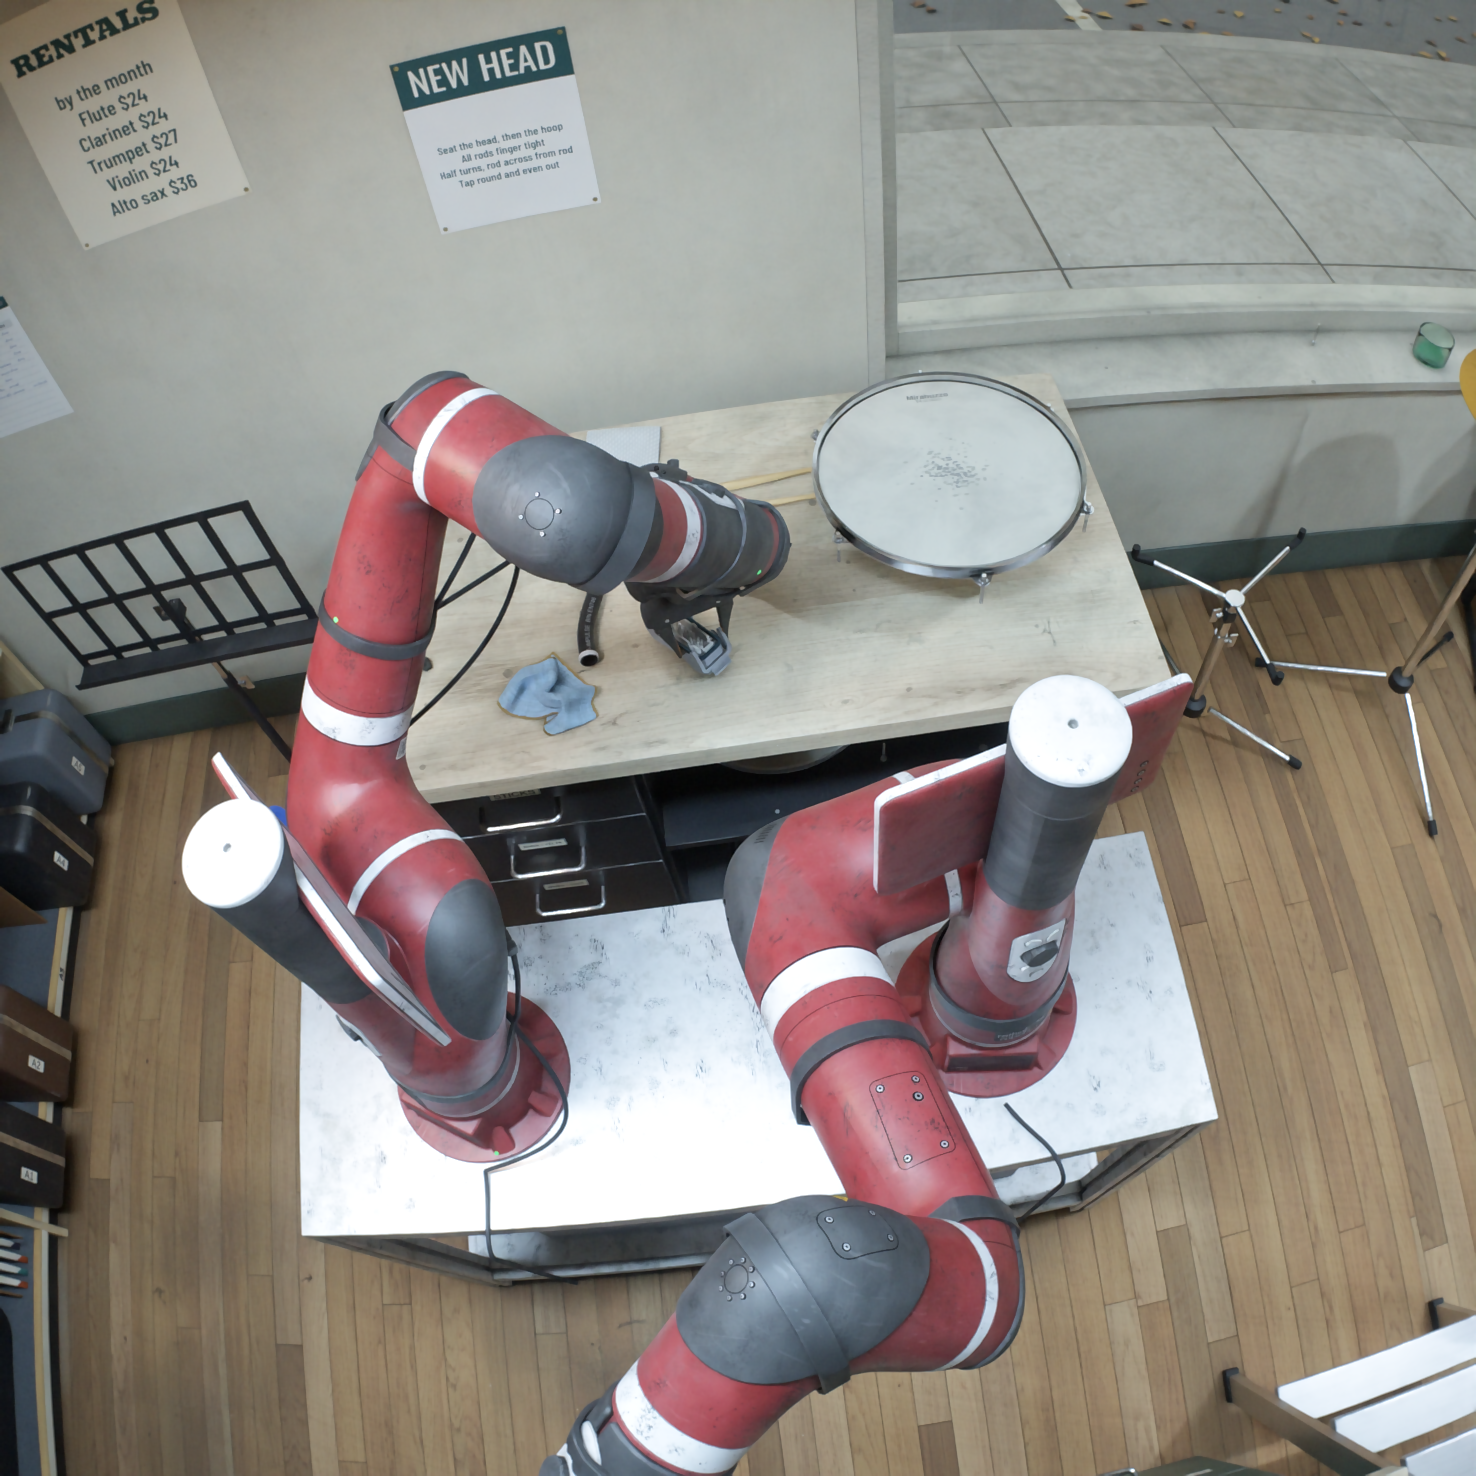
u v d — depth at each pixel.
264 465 1.844
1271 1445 1.540
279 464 1.849
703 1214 1.185
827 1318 0.546
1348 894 2.050
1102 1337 1.691
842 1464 1.624
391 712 0.986
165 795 2.409
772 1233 0.573
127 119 1.215
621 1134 1.206
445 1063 1.013
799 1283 0.547
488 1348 1.767
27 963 2.102
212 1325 1.792
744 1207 1.156
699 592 1.035
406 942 0.950
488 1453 1.665
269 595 2.141
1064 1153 1.152
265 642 1.650
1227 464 2.126
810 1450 1.642
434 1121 1.203
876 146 1.470
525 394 1.810
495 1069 1.086
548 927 1.340
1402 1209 1.721
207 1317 1.800
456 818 1.628
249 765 2.428
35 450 1.691
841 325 1.762
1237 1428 1.568
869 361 1.836
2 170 1.217
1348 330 1.991
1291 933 2.024
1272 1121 1.847
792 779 1.827
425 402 0.827
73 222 1.332
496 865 1.771
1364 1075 1.863
